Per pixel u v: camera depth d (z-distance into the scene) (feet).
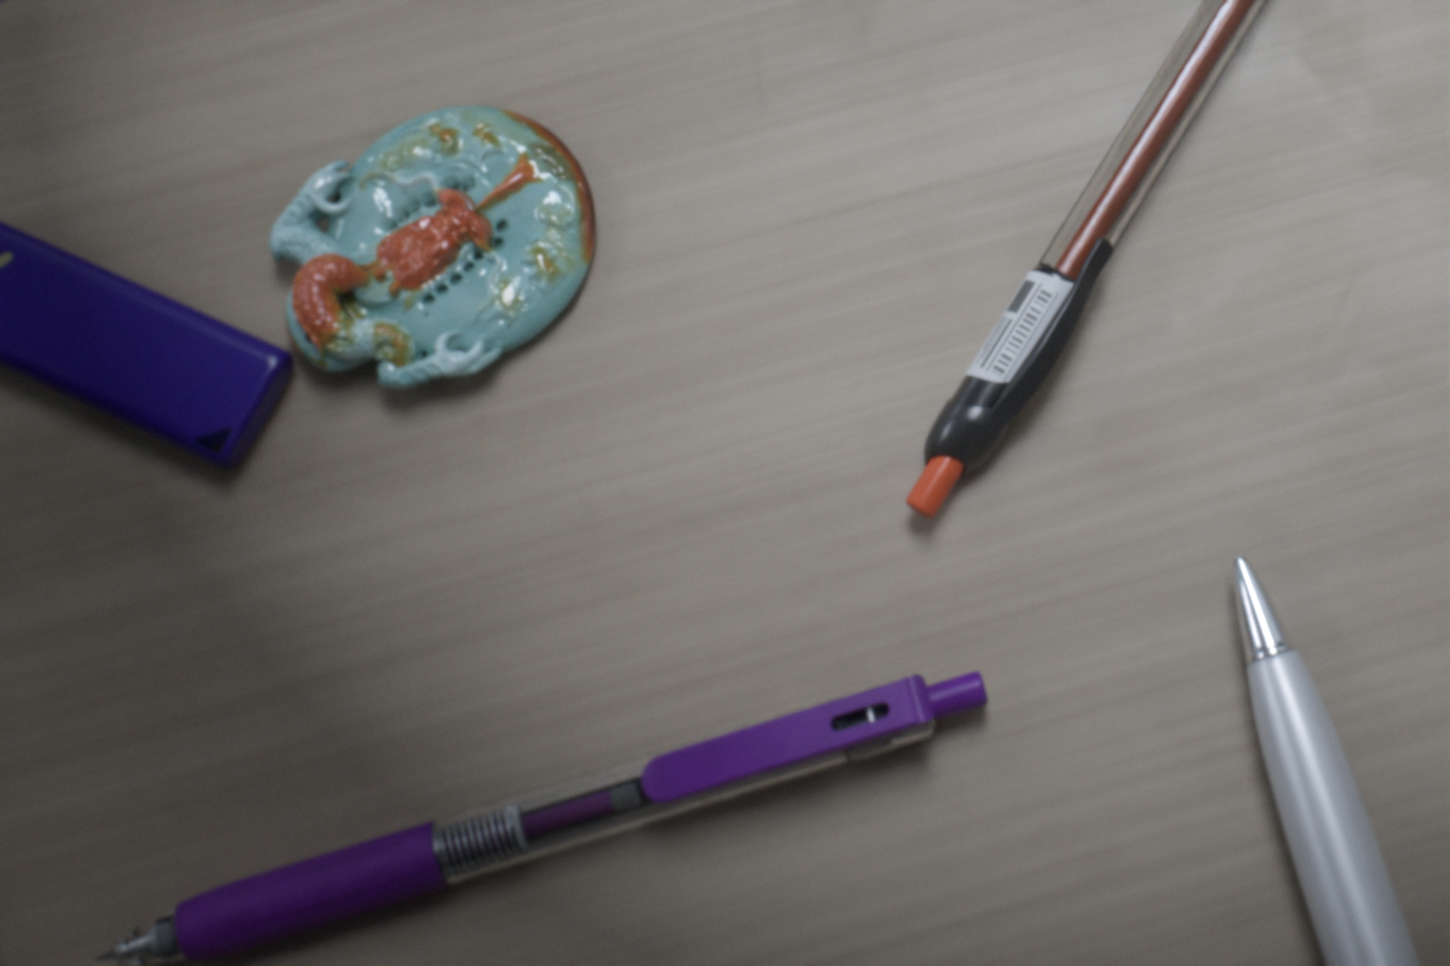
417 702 1.389
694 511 1.428
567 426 1.447
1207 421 1.445
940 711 1.362
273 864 1.358
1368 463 1.435
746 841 1.361
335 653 1.400
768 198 1.498
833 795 1.369
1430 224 1.489
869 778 1.373
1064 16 1.540
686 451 1.441
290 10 1.546
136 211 1.498
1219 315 1.469
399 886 1.324
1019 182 1.500
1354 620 1.402
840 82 1.525
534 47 1.535
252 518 1.428
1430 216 1.490
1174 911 1.346
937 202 1.496
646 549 1.420
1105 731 1.381
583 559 1.418
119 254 1.488
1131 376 1.455
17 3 1.549
